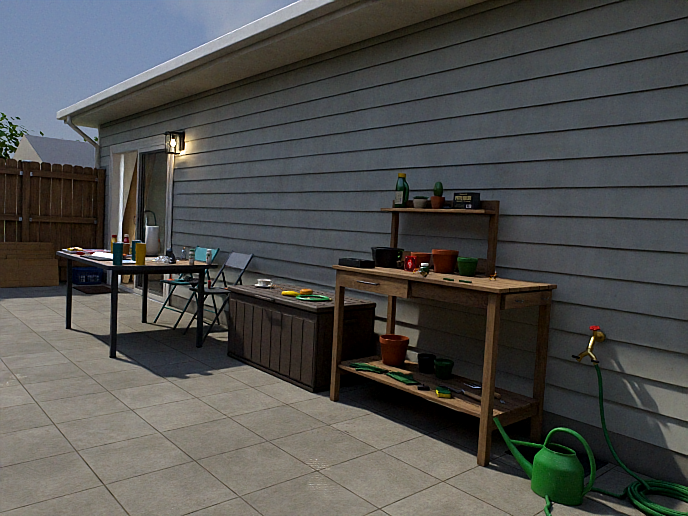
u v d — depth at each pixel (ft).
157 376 12.327
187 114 20.659
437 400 9.223
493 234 10.195
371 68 13.142
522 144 10.095
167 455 8.316
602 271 8.981
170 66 17.744
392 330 12.196
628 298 8.681
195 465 8.031
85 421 9.486
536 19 9.862
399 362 11.241
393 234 12.139
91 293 24.028
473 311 10.893
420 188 11.936
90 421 9.498
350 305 12.142
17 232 25.720
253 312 13.464
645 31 8.503
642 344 8.511
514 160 10.197
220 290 16.324
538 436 9.519
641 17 8.528
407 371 10.895
